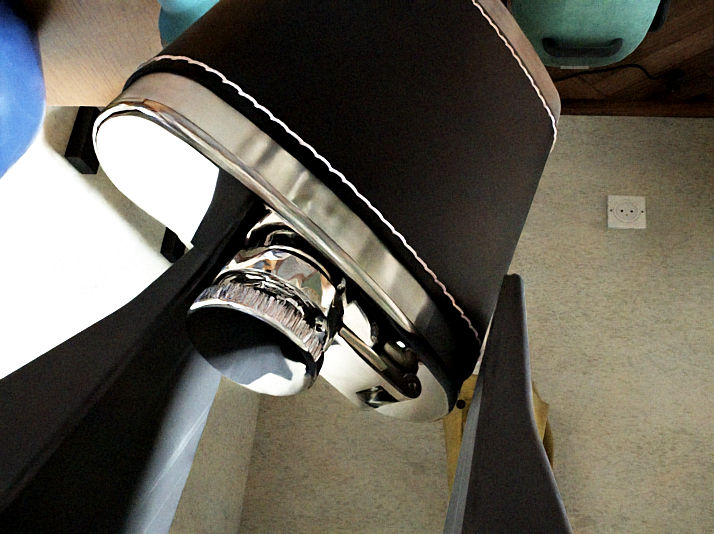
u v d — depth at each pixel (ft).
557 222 5.347
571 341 4.984
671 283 5.053
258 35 0.341
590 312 5.047
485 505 0.262
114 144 0.317
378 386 0.354
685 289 5.023
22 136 1.198
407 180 0.364
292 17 0.360
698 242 5.145
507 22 0.495
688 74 5.256
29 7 1.265
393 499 4.727
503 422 0.292
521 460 0.278
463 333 0.366
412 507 4.692
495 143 0.435
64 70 1.435
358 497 4.761
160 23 1.098
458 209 0.388
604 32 3.883
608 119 5.633
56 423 0.277
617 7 3.703
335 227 0.323
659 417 4.712
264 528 4.762
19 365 2.382
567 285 5.146
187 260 0.355
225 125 0.309
